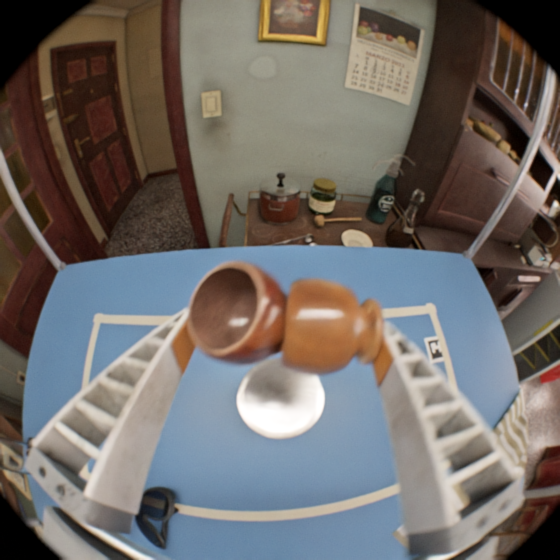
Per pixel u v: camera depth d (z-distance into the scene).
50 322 0.338
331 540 0.173
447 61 0.270
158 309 0.394
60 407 0.236
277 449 0.275
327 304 0.097
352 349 0.097
